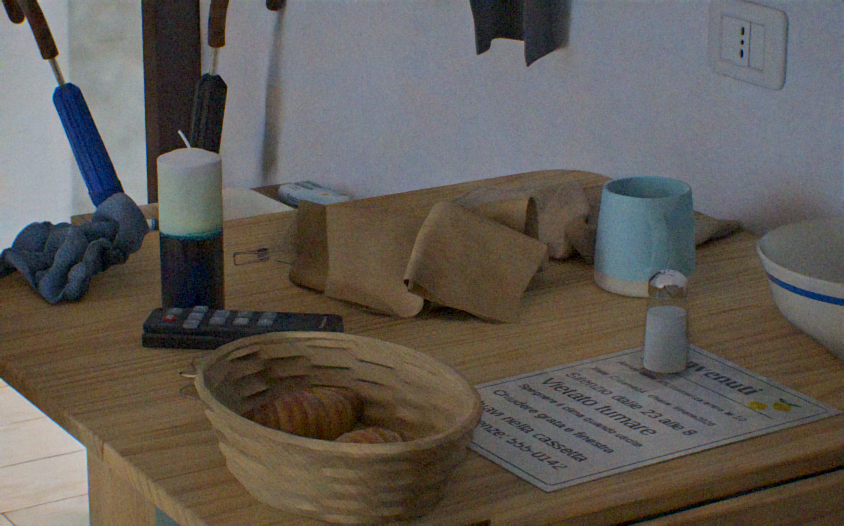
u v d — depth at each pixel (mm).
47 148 4354
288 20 3118
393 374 1762
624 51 2459
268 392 1777
